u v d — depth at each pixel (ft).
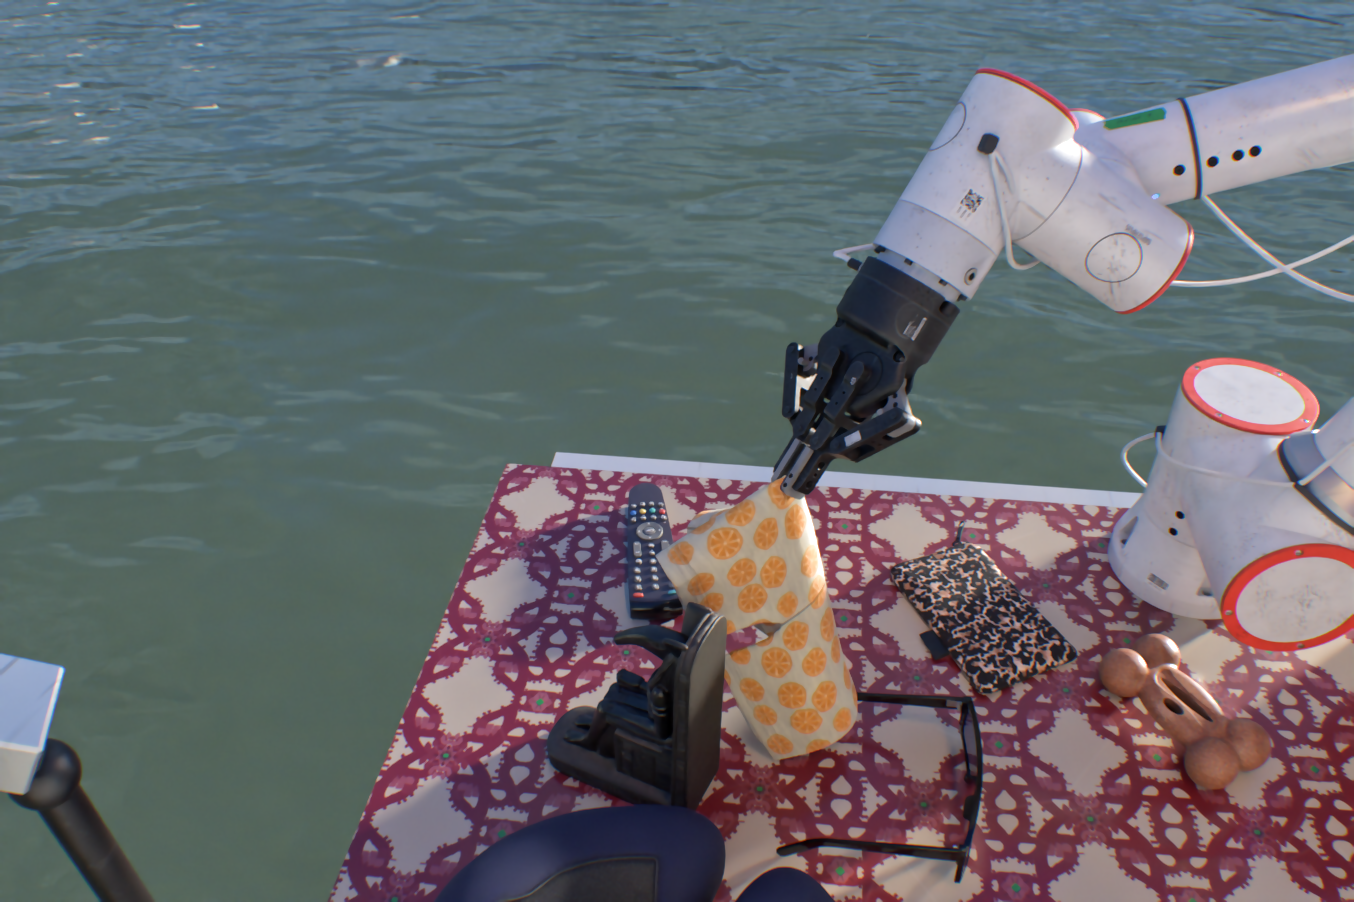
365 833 2.682
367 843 2.659
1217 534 2.725
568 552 3.517
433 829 2.691
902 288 2.283
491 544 3.553
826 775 2.811
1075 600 3.309
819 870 2.589
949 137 2.274
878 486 3.787
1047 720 2.941
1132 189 2.309
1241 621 2.672
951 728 2.926
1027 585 3.366
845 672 2.779
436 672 3.110
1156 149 2.502
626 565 3.465
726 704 3.006
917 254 2.266
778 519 2.508
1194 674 3.060
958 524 3.604
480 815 2.724
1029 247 2.368
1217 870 2.558
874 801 2.744
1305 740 2.861
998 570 3.362
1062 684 3.042
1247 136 2.441
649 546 3.437
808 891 2.273
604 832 2.356
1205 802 2.715
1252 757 2.706
